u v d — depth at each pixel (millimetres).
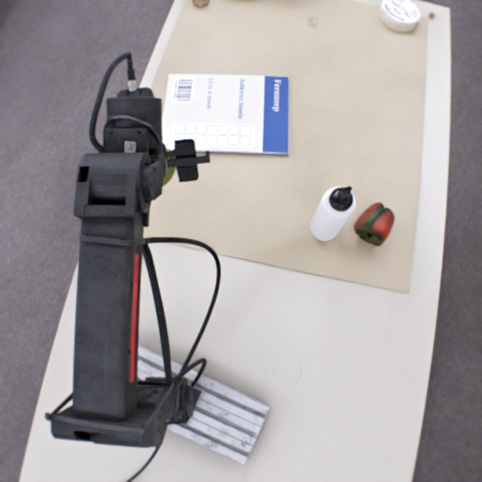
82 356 352
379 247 901
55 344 844
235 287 880
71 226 1694
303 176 948
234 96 996
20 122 1842
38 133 1823
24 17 2039
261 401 814
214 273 888
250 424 764
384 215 849
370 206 879
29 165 1777
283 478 770
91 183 374
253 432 766
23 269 1641
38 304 1601
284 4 1100
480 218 1703
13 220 1703
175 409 592
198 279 884
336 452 784
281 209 926
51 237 1681
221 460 781
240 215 922
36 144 1807
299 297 873
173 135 965
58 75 1916
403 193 937
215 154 964
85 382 349
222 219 919
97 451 783
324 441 791
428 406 1489
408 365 832
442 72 1041
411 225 915
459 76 1915
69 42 1976
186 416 736
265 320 860
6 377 1516
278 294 875
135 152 427
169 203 930
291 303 870
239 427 769
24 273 1637
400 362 834
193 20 1083
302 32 1070
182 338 849
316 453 784
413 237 907
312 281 883
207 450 786
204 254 900
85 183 372
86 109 1856
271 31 1071
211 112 983
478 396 1495
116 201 381
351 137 978
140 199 382
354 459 780
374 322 858
